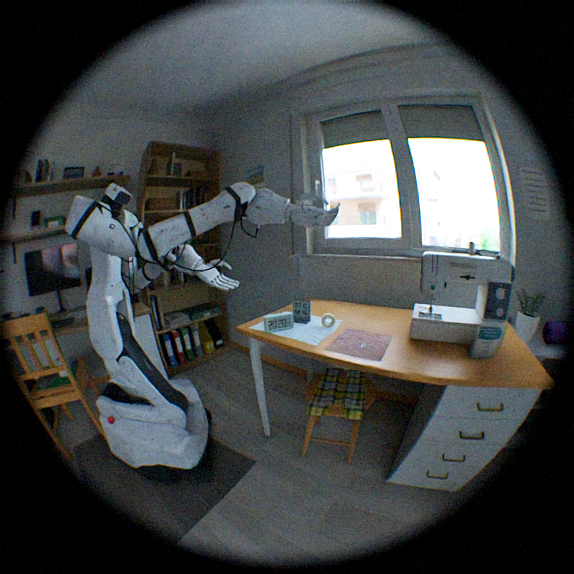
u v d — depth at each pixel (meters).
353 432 0.681
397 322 0.773
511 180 0.475
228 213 0.571
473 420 0.293
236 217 0.604
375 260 1.137
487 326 0.375
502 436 0.201
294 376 1.601
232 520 0.350
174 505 0.351
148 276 0.765
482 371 0.318
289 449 0.846
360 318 0.864
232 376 1.595
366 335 0.693
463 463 0.274
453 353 0.456
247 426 1.032
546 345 0.288
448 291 0.879
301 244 1.432
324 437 0.921
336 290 1.325
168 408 0.611
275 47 0.708
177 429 0.587
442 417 0.368
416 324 0.585
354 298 1.256
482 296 0.462
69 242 0.896
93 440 0.502
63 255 0.776
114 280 0.565
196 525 0.281
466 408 0.318
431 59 0.469
